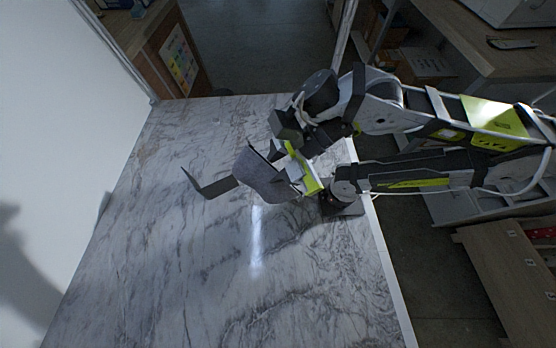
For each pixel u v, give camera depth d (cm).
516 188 78.6
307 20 288.8
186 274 47.1
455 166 29.6
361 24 230.4
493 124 21.0
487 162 27.2
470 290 103.4
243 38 266.0
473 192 95.6
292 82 208.1
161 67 100.9
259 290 44.8
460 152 30.1
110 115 60.8
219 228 52.9
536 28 75.4
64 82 48.1
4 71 37.5
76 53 51.4
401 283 106.3
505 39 70.5
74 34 51.1
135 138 71.0
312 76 25.5
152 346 40.2
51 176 44.4
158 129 74.3
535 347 77.6
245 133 71.4
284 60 232.1
